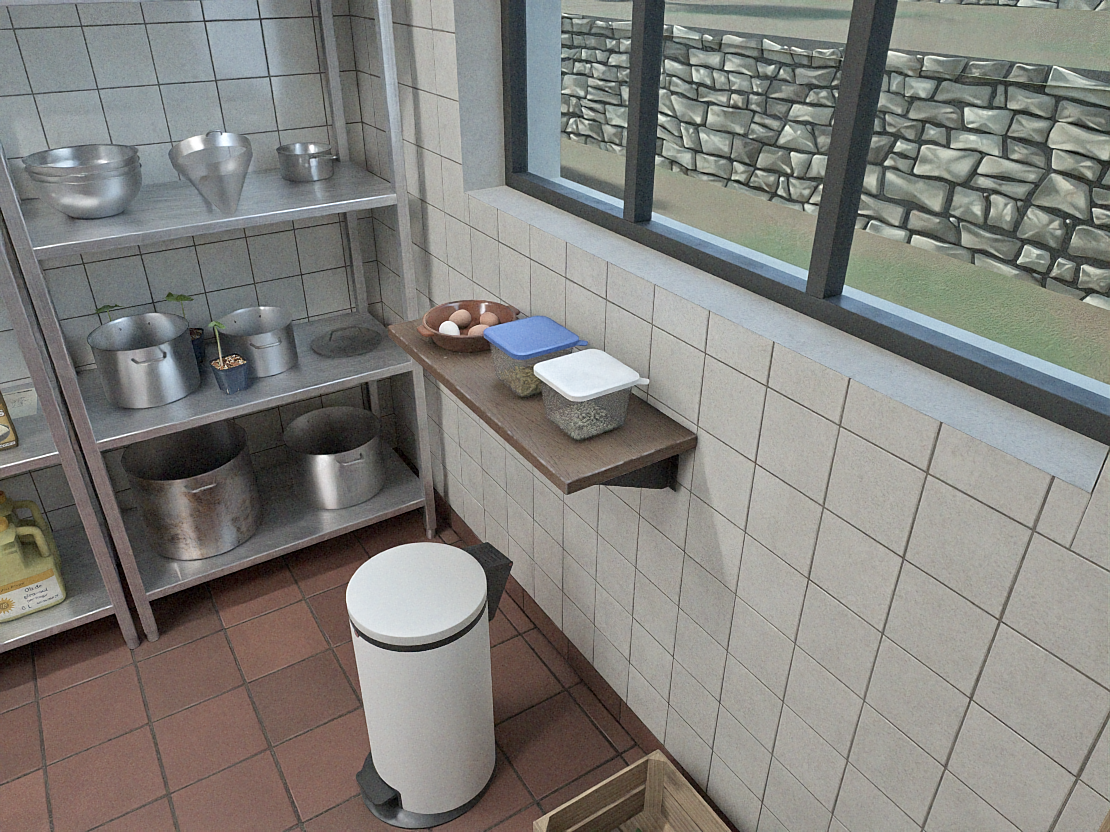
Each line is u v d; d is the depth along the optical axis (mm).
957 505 1107
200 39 2263
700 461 1568
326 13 2371
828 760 1485
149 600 2372
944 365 1207
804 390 1290
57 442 2047
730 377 1430
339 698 2255
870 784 1407
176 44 2238
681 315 1499
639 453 1491
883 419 1174
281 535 2593
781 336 1332
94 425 2174
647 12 1549
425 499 2769
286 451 2953
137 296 2458
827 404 1256
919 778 1304
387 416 3122
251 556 2503
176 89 2283
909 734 1297
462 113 2026
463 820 1941
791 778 1594
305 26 2392
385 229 2678
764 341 1335
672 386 1581
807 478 1337
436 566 1821
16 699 2252
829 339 1322
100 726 2174
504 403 1654
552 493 2153
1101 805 1046
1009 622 1088
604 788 1808
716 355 1445
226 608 2563
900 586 1231
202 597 2606
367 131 2578
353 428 2908
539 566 2351
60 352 1963
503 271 2049
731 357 1413
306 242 2666
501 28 1985
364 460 2678
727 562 1582
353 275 2771
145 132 2286
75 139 2205
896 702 1302
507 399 1669
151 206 2138
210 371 2451
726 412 1465
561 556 2209
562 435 1546
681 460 1621
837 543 1319
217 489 2413
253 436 2856
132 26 2167
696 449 1569
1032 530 1026
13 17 2027
